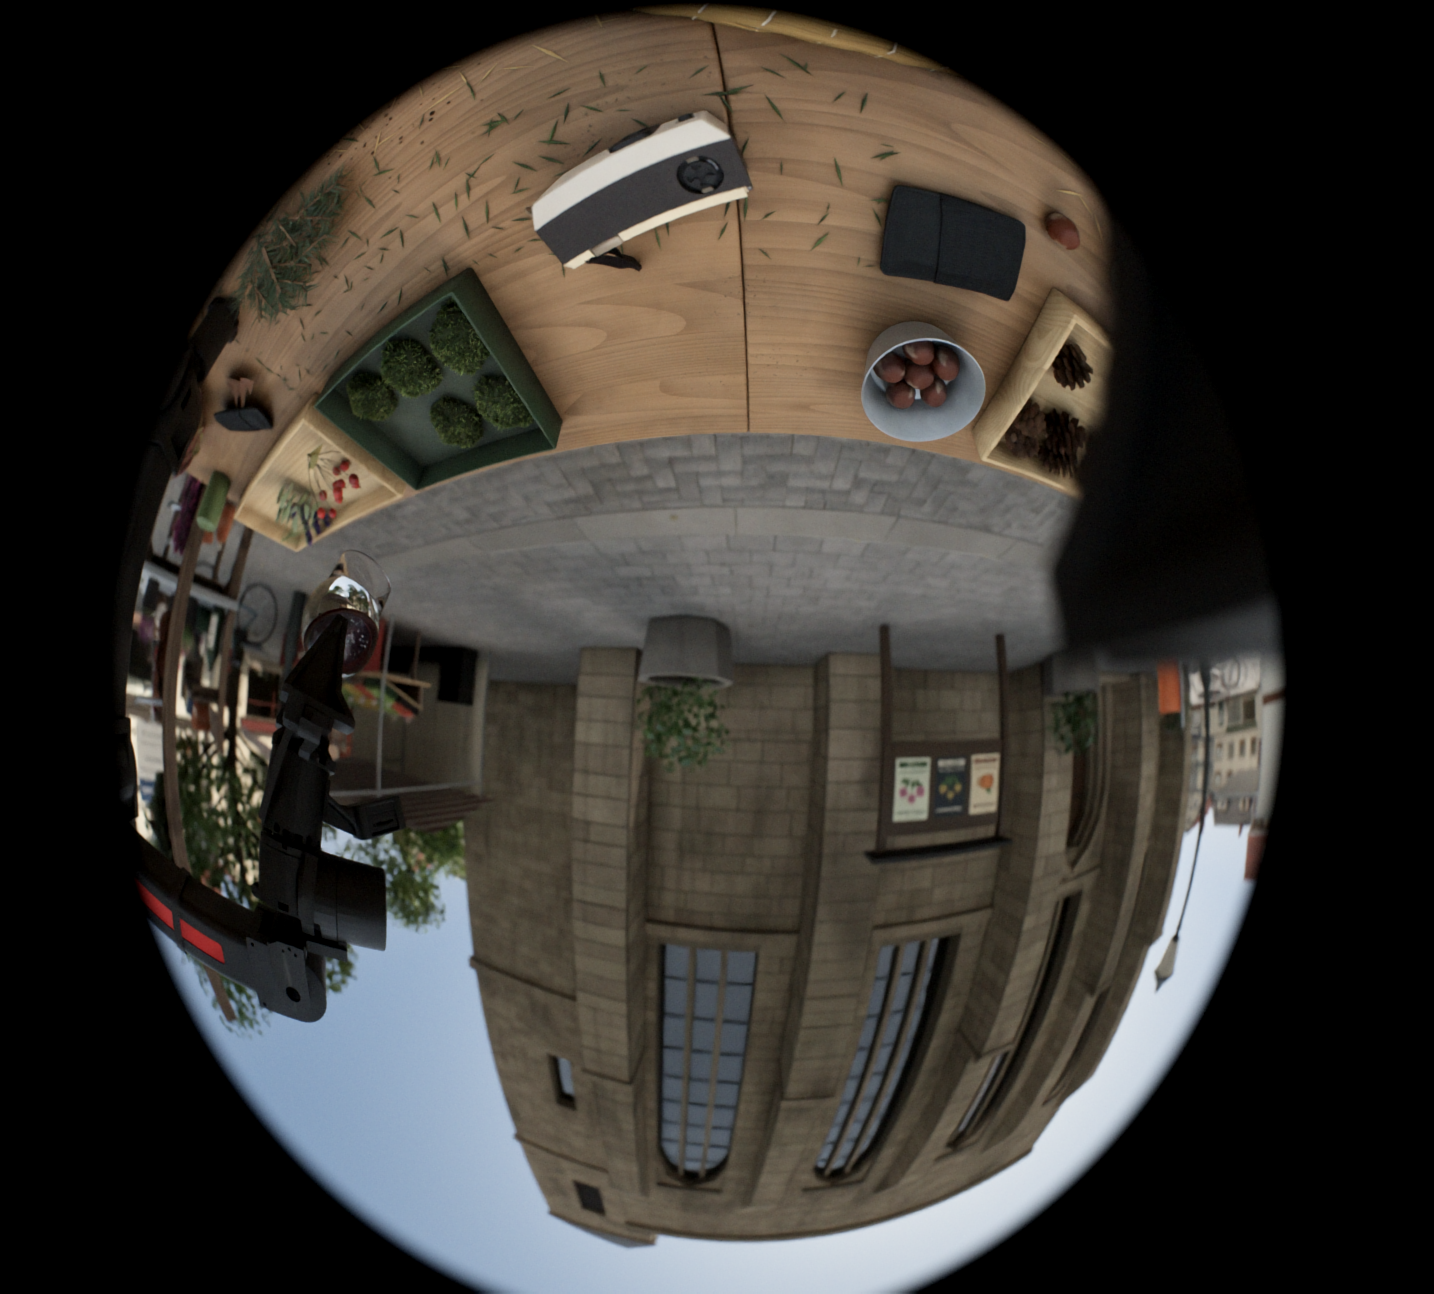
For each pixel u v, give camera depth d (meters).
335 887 0.143
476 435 0.307
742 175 0.080
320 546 1.894
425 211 0.079
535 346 0.230
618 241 0.117
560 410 0.310
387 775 6.054
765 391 0.286
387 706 4.037
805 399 0.288
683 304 0.205
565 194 0.084
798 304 0.195
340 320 0.121
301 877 0.122
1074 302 0.077
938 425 0.245
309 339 0.114
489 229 0.117
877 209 0.104
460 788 5.973
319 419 0.192
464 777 5.990
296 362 0.124
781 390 0.282
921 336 0.165
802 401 0.291
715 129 0.055
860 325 0.200
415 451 0.321
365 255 0.082
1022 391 0.171
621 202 0.094
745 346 0.242
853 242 0.134
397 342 0.173
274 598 2.512
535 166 0.081
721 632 3.940
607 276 0.177
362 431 0.241
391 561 2.386
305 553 1.928
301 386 0.154
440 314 0.164
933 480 1.408
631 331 0.228
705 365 0.263
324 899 0.131
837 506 1.775
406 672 6.258
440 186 0.066
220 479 0.155
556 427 0.313
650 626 3.915
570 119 0.053
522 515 1.968
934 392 0.218
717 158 0.071
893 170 0.071
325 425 0.204
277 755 0.128
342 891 0.147
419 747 6.239
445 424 0.272
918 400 0.250
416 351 0.188
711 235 0.148
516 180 0.087
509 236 0.128
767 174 0.099
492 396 0.254
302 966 0.095
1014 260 0.083
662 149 0.066
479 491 1.689
